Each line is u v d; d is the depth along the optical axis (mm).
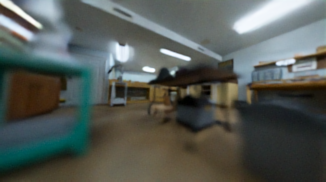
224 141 614
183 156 461
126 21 1264
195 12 1259
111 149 506
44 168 375
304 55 1370
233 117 1251
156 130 773
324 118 227
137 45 2172
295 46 1551
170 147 535
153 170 375
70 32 1736
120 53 2537
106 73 2532
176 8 1205
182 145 558
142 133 711
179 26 1529
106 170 370
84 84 456
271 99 308
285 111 281
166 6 1180
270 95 1783
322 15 1270
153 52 2534
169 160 432
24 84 924
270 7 1168
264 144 325
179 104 936
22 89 909
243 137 383
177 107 975
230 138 657
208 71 545
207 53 2293
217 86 2229
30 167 378
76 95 2184
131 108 1805
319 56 1345
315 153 241
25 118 1009
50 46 454
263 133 327
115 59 3131
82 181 323
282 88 1645
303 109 254
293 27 1505
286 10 1205
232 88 2102
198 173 364
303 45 1482
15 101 855
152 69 4388
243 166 404
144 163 411
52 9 465
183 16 1328
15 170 363
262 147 330
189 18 1362
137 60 3190
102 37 1877
